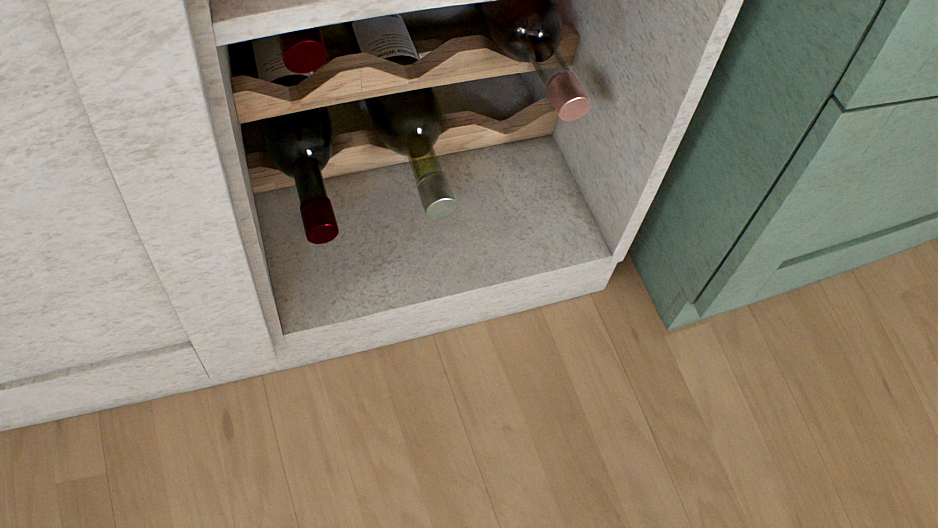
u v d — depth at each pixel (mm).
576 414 779
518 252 772
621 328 841
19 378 579
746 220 646
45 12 311
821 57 498
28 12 306
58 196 421
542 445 757
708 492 741
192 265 520
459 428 759
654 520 721
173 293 541
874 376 835
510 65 739
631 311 855
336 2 394
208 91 415
